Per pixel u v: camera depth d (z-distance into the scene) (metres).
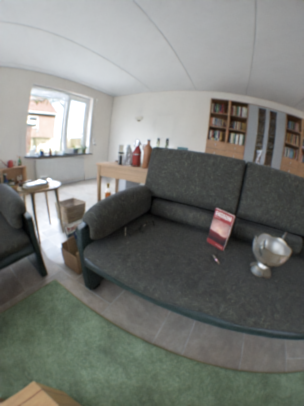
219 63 1.657
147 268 0.628
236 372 0.395
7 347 0.332
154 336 0.646
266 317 0.382
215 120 2.758
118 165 1.568
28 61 1.323
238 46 1.079
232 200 0.881
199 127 3.268
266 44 0.792
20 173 2.391
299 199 0.677
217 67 1.796
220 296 0.496
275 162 2.386
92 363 0.443
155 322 0.733
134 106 3.815
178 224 1.069
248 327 0.422
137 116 3.741
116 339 0.593
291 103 1.920
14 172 2.262
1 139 1.811
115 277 0.617
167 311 0.811
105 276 0.690
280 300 0.430
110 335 0.611
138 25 1.016
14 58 1.047
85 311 0.718
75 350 0.483
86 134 3.807
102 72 2.383
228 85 2.334
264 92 2.053
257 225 0.857
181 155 0.991
